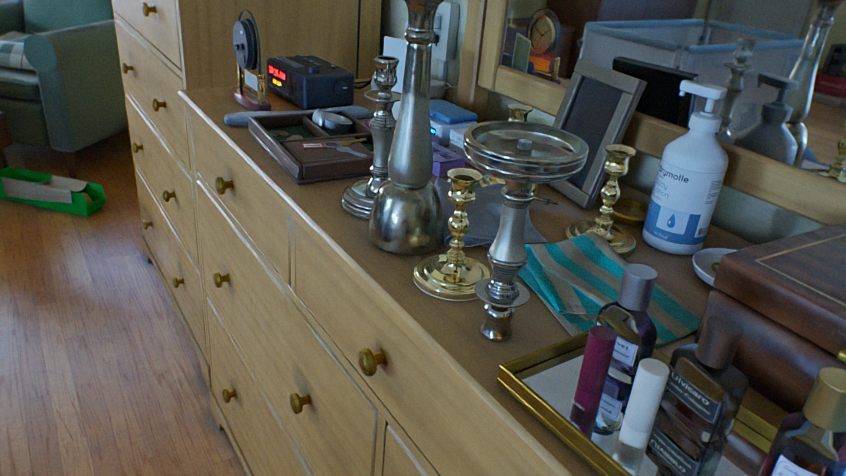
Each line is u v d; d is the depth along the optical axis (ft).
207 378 5.589
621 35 2.966
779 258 1.855
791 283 1.724
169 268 6.357
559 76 3.341
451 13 4.310
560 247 2.436
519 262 1.819
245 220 3.542
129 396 5.483
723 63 2.575
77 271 7.187
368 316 2.383
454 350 1.895
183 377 5.744
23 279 6.966
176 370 5.821
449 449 2.039
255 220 3.382
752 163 2.519
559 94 3.327
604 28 3.041
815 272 1.792
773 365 1.767
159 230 6.456
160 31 4.780
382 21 5.224
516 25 3.547
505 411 1.681
